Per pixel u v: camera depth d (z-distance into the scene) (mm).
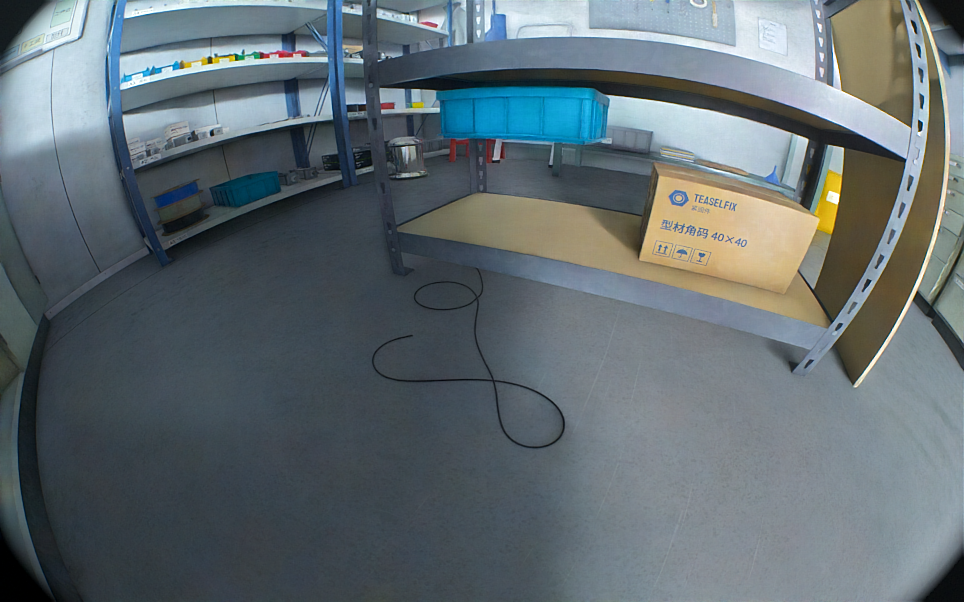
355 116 1446
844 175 389
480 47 336
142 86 455
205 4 392
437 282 686
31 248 363
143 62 490
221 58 661
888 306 271
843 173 391
